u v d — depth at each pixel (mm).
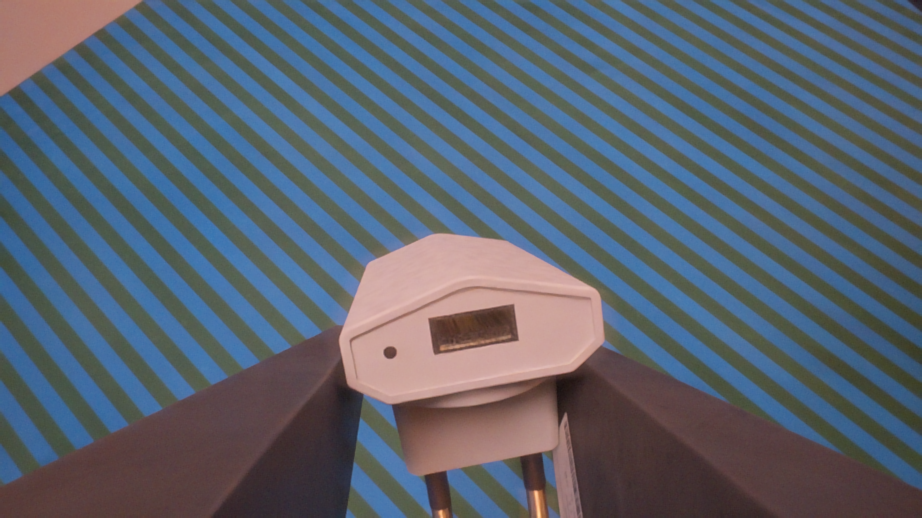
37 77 453
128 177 416
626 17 466
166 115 437
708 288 374
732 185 404
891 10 464
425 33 464
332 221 399
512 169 412
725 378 352
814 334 361
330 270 384
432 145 422
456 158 417
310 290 379
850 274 376
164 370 360
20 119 438
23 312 377
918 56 445
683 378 352
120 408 351
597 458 77
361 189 408
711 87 437
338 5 477
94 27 467
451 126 428
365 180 411
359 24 469
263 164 418
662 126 424
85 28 462
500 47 457
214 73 452
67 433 346
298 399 59
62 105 442
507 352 81
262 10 477
